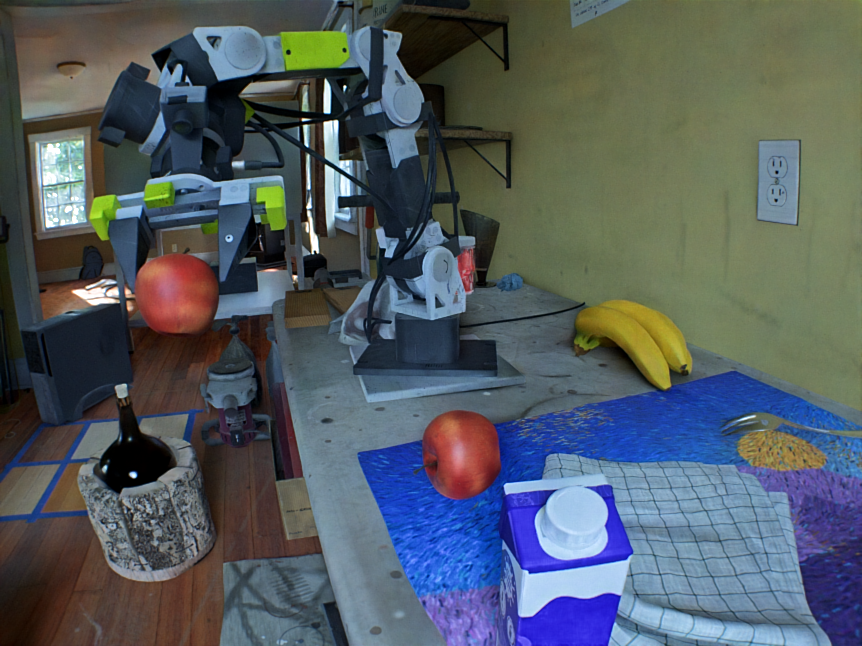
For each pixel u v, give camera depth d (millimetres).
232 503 1593
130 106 366
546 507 192
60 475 1649
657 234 862
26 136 5932
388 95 532
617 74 890
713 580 264
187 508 1241
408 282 629
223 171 418
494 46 1333
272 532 1454
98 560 1226
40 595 1055
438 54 1580
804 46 517
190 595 1151
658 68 785
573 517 186
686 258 802
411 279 622
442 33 1338
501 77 1324
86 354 2245
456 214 643
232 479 1740
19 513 1381
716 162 708
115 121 367
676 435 473
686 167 771
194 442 2003
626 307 650
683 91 743
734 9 604
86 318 2245
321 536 364
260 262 6802
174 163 379
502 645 222
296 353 770
